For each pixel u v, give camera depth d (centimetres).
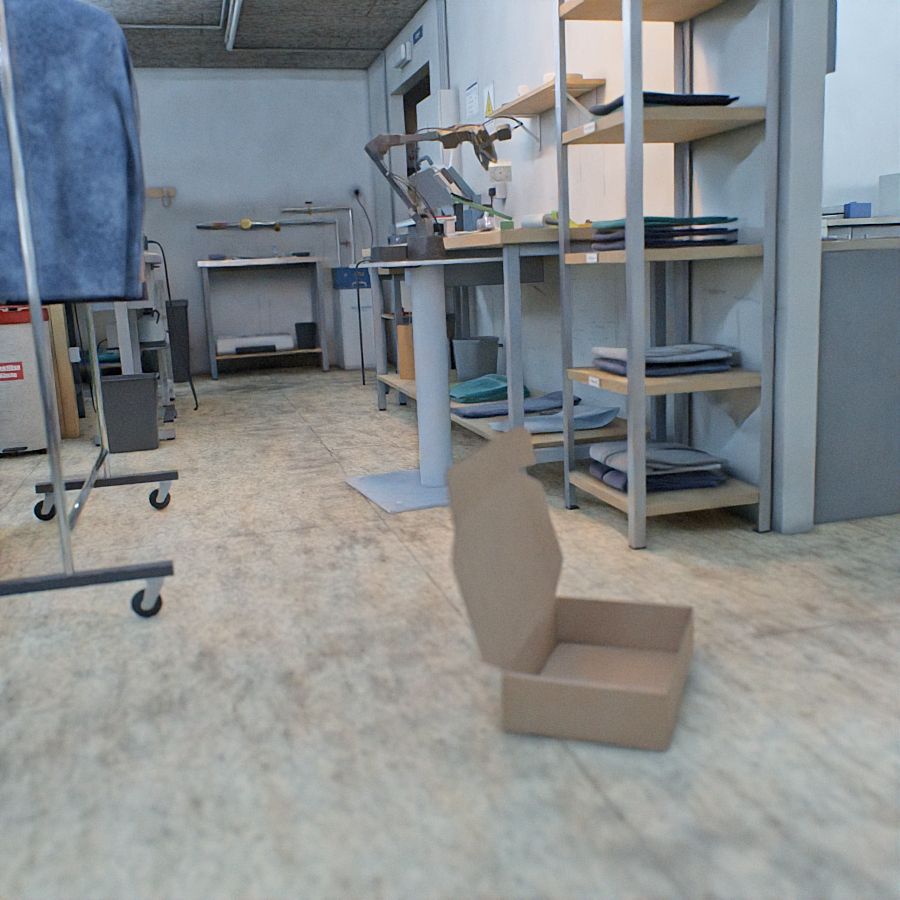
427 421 333.3
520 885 122.8
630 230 243.2
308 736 164.5
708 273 290.6
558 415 328.6
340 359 761.6
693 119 242.8
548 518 202.1
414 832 135.3
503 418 361.6
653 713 153.2
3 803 147.9
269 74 739.0
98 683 190.1
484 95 480.9
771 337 258.7
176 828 139.0
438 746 159.0
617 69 336.5
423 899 121.0
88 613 230.1
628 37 234.3
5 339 425.9
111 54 210.2
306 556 267.4
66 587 217.2
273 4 561.8
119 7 552.9
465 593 154.1
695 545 260.7
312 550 272.8
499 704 173.0
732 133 271.0
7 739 168.6
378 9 583.7
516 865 126.9
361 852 131.3
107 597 241.0
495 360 475.2
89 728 171.2
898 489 280.1
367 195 774.7
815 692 171.9
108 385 429.4
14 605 238.3
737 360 279.6
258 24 605.8
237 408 563.4
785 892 119.1
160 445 452.9
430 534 283.3
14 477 394.6
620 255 251.1
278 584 244.7
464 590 154.0
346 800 144.2
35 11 205.2
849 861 124.5
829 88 479.6
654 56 310.1
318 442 441.3
